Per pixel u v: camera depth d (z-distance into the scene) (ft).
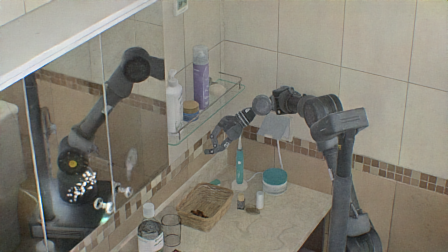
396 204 9.782
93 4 6.859
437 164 9.245
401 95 9.103
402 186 9.625
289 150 10.271
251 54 9.923
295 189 10.325
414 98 9.033
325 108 8.485
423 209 9.611
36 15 6.659
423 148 9.251
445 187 9.322
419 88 8.946
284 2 9.361
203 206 9.996
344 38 9.163
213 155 10.561
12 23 6.514
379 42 8.956
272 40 9.676
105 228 8.656
